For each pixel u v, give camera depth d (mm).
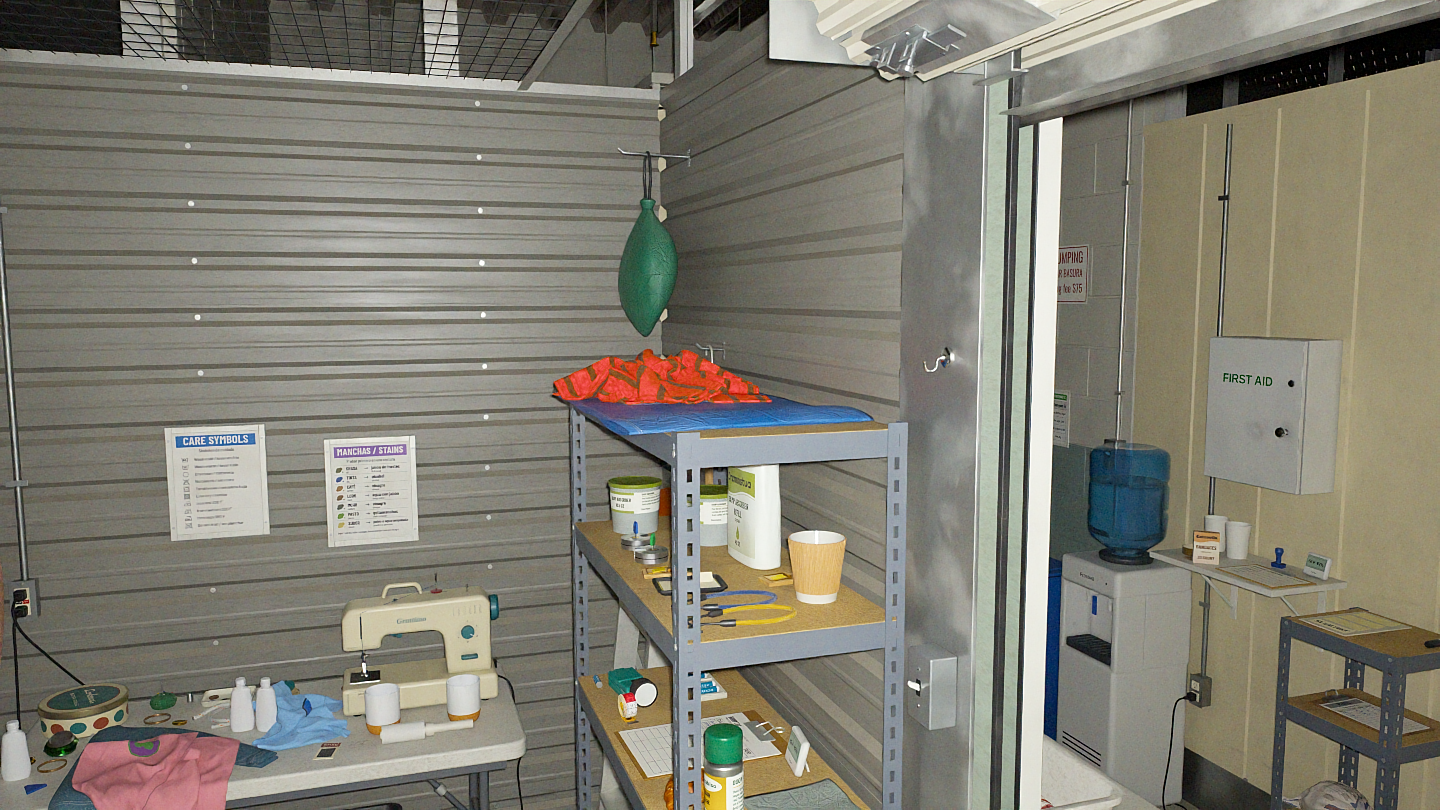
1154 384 3772
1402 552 2875
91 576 2729
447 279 2946
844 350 1926
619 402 2017
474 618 2767
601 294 3094
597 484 3147
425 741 2518
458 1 5495
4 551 2676
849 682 1950
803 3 1358
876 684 1847
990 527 1490
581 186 3040
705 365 2198
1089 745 3635
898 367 1725
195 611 2820
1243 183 3354
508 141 2963
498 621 3102
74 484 2707
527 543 3096
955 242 1543
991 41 1165
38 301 2628
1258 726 3375
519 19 5722
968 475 1532
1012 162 1408
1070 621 3764
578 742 2445
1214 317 3490
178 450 2762
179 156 2698
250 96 2750
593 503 3153
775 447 1585
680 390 2038
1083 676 3653
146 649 2808
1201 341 3549
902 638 1689
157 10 2667
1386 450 2910
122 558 2750
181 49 2783
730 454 1562
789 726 2172
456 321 2974
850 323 1941
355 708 2647
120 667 2774
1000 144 1432
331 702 2747
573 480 2381
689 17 3015
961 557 1559
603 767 3138
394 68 5539
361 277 2872
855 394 1901
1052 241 1442
